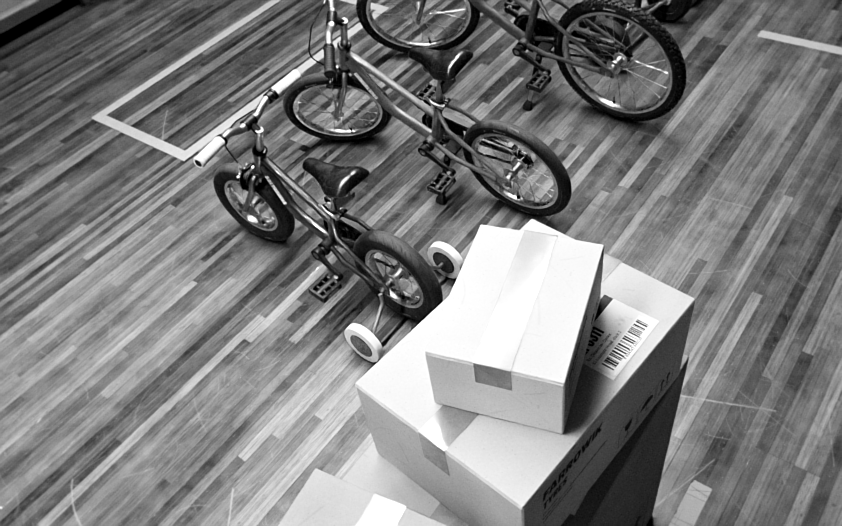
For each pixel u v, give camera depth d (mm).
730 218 2333
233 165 2292
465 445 978
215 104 3103
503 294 988
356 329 2029
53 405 2126
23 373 2219
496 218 2450
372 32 3065
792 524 1670
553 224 2402
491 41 3201
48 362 2238
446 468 1015
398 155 2734
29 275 2511
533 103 2862
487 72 3042
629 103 2795
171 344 2233
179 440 1999
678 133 2644
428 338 1106
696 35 3058
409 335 1114
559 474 965
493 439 979
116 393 2130
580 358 1000
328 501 989
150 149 2933
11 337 2325
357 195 2606
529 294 983
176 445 1989
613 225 2369
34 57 3556
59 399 2138
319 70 3194
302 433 1972
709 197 2407
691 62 2932
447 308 985
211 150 1953
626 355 1045
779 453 1787
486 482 944
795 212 2320
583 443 988
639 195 2449
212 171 2792
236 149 2870
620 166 2558
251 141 2895
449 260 2220
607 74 2524
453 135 2280
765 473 1757
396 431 1067
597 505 1110
